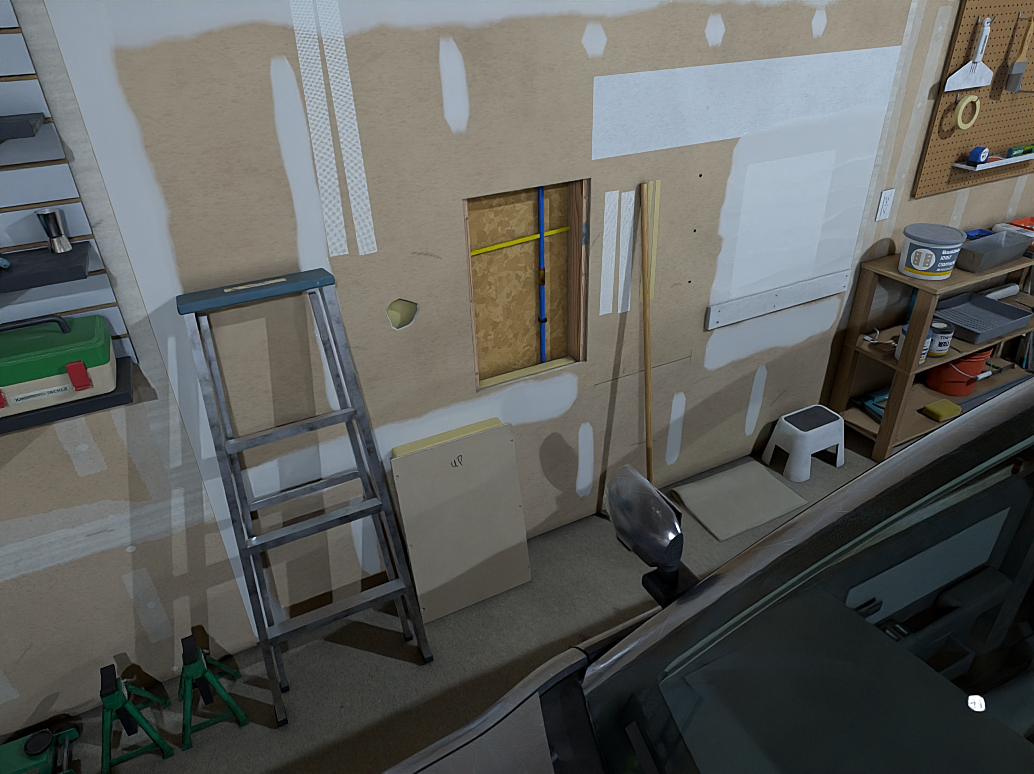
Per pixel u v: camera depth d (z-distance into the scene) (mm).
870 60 2284
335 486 2066
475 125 1769
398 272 1853
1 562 1713
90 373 1424
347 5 1517
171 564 1931
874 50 2272
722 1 1935
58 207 1425
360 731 1936
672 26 1899
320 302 1790
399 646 2179
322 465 2013
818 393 3000
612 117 1940
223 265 1641
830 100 2282
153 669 2060
